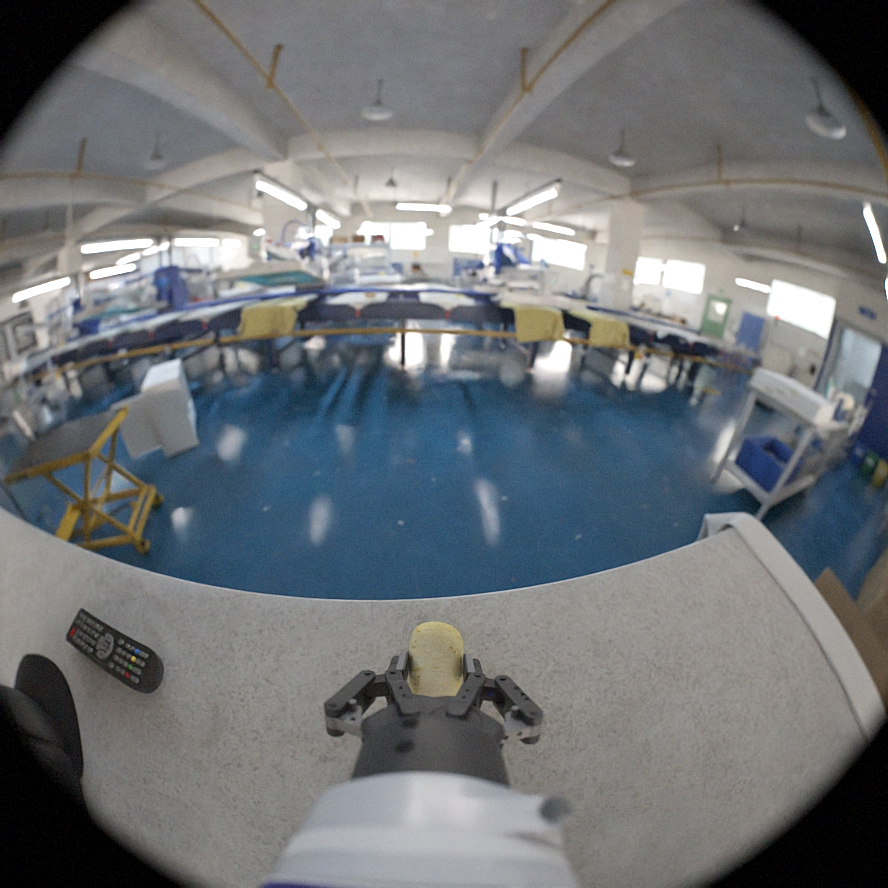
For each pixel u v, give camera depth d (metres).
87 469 0.671
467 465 1.850
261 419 2.187
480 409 2.554
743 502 1.513
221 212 6.599
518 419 2.435
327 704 0.125
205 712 0.140
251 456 1.755
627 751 0.136
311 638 0.241
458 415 2.432
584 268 12.758
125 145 1.563
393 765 0.068
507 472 1.807
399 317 2.999
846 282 1.752
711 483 1.726
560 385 3.237
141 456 1.575
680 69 0.988
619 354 5.119
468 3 0.900
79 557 0.210
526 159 4.472
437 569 1.186
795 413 1.014
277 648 0.223
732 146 1.800
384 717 0.122
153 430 1.504
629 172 4.352
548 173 4.642
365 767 0.070
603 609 0.282
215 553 1.080
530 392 2.977
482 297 3.547
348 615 0.272
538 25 1.096
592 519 1.464
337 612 0.273
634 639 0.243
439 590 1.097
